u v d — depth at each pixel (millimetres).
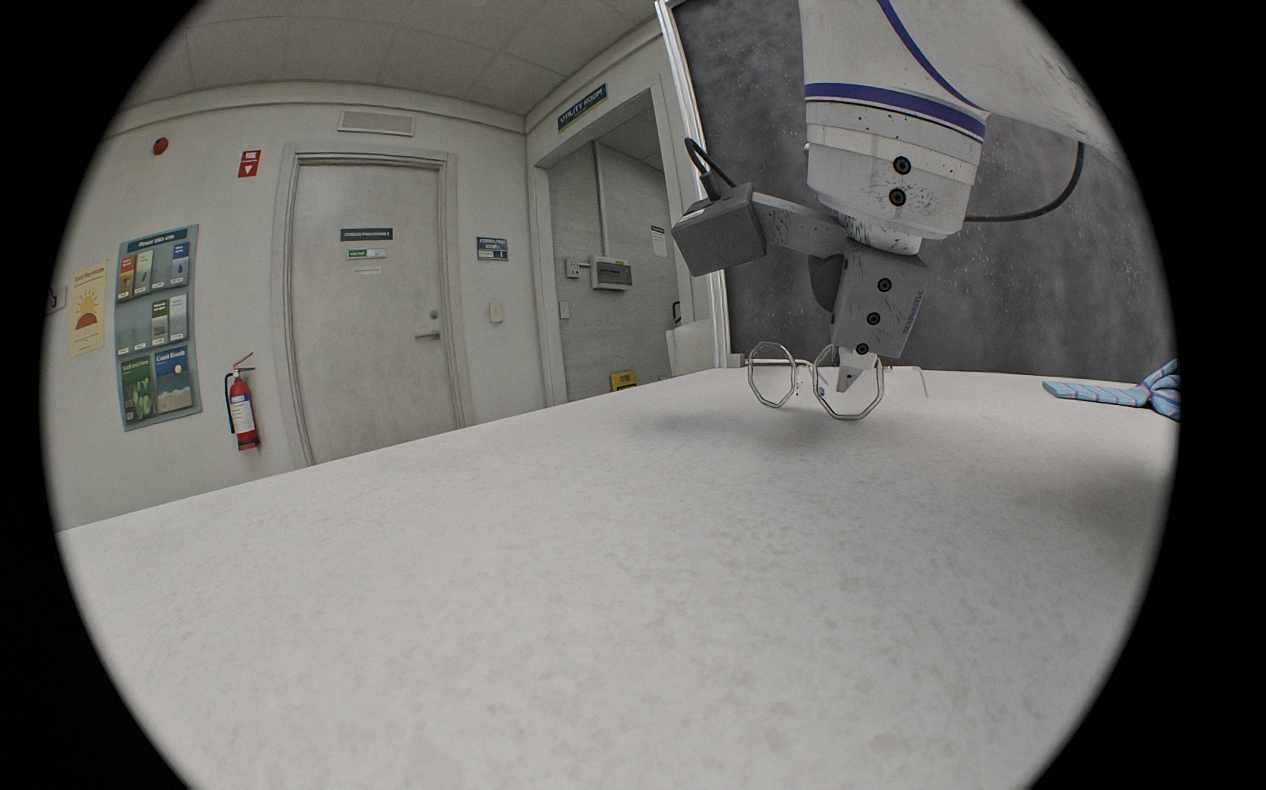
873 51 62
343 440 1440
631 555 104
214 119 563
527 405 2187
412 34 920
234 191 810
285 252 1094
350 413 1465
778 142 500
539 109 1822
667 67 1147
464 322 1847
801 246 165
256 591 68
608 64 1332
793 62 417
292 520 124
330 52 784
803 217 154
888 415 214
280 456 1158
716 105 560
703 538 109
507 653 65
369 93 1180
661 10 519
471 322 1878
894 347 154
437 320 1782
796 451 176
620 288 2645
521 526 128
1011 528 60
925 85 56
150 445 614
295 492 161
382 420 1592
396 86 1266
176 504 115
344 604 75
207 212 726
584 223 2421
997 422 148
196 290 772
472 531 125
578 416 332
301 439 1239
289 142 953
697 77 562
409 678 54
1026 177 193
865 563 77
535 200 1998
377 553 106
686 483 156
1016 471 88
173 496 698
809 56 92
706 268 181
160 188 457
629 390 475
